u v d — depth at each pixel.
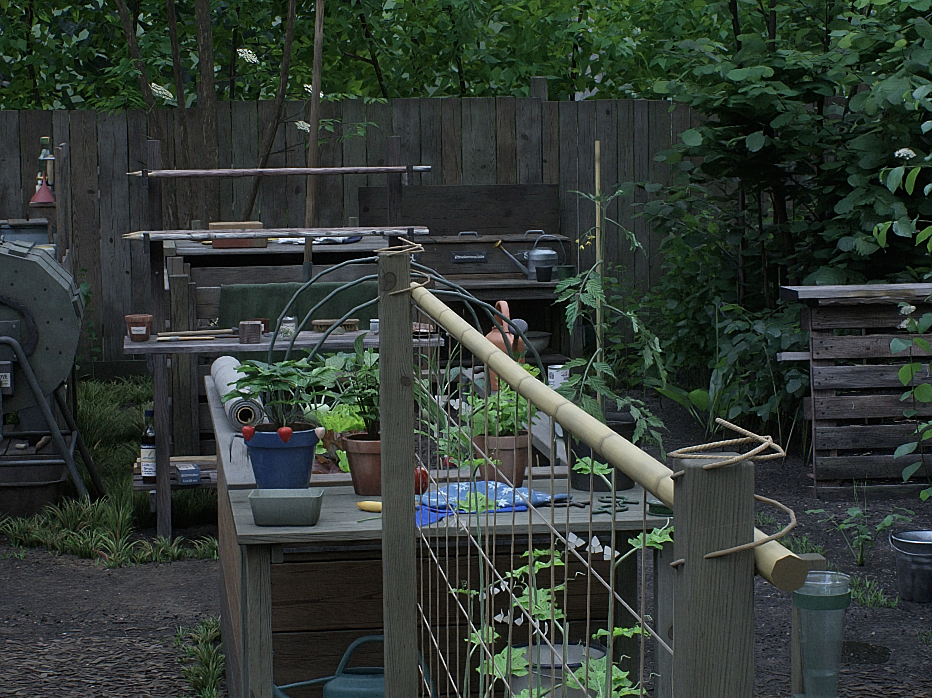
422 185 13.512
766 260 11.562
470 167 13.538
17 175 13.212
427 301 3.022
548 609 2.333
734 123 11.033
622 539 5.112
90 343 13.362
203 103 12.922
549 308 13.683
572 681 2.484
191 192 12.738
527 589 2.566
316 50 9.508
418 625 5.265
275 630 5.222
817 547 8.399
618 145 13.642
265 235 8.773
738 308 10.595
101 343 13.370
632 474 1.743
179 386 9.205
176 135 13.302
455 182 13.537
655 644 4.741
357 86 14.953
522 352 6.497
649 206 11.985
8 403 8.875
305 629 5.231
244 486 5.149
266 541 4.563
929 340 9.614
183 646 7.130
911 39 10.518
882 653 6.933
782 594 7.761
